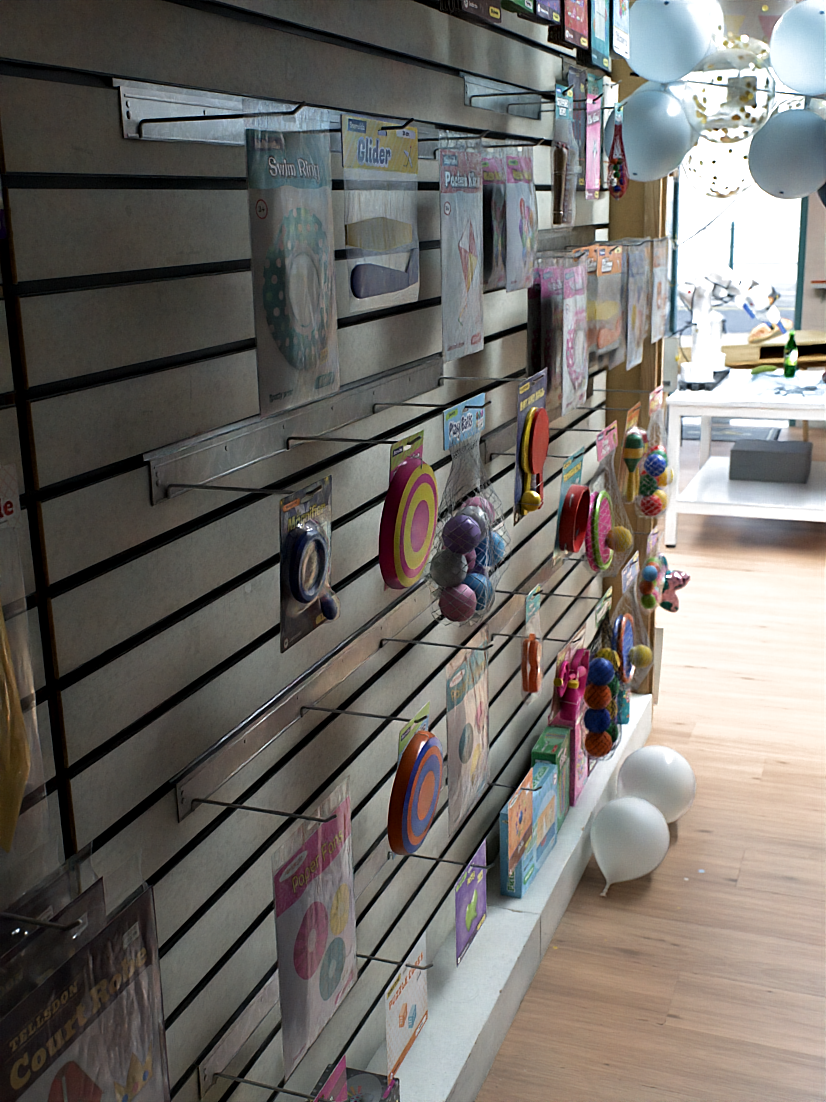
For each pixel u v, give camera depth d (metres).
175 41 1.407
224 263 1.571
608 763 3.386
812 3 2.756
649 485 3.388
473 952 2.546
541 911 2.688
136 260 1.367
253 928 1.758
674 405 5.720
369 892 2.164
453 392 2.388
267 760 1.756
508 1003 2.476
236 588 1.634
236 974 1.714
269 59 1.614
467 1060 2.233
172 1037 1.563
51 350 1.240
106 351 1.327
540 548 3.085
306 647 1.850
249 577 1.671
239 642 1.653
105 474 1.364
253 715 1.720
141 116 1.352
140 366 1.412
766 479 6.148
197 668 1.555
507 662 2.880
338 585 1.976
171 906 1.537
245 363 1.613
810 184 2.896
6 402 1.224
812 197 8.481
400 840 1.742
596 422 3.573
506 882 2.742
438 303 2.281
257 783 1.761
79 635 1.318
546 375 2.315
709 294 6.000
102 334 1.318
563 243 3.071
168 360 1.466
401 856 2.303
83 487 1.305
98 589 1.345
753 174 2.947
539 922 2.673
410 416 2.183
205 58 1.469
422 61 2.150
